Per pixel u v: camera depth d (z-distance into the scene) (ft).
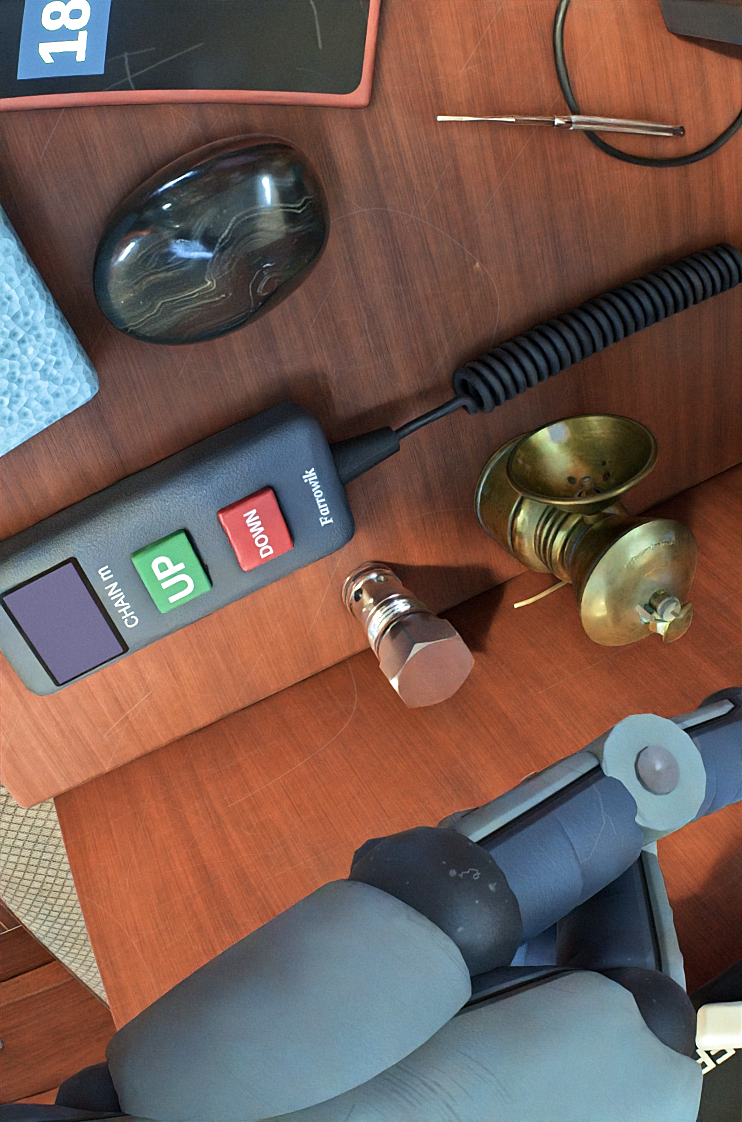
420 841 0.288
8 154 0.784
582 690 1.179
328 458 1.035
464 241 1.046
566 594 1.323
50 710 1.142
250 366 1.020
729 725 0.347
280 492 1.021
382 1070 0.224
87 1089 0.221
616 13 0.950
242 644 1.218
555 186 1.053
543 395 1.212
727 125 1.099
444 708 1.209
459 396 1.108
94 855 1.136
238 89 0.818
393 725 1.206
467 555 1.303
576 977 0.262
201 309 0.880
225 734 1.258
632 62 0.996
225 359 1.003
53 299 0.846
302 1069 0.216
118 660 1.058
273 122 0.881
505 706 1.188
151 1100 0.208
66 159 0.813
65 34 0.714
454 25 0.892
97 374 0.949
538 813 0.302
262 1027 0.224
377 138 0.935
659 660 1.186
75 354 0.860
